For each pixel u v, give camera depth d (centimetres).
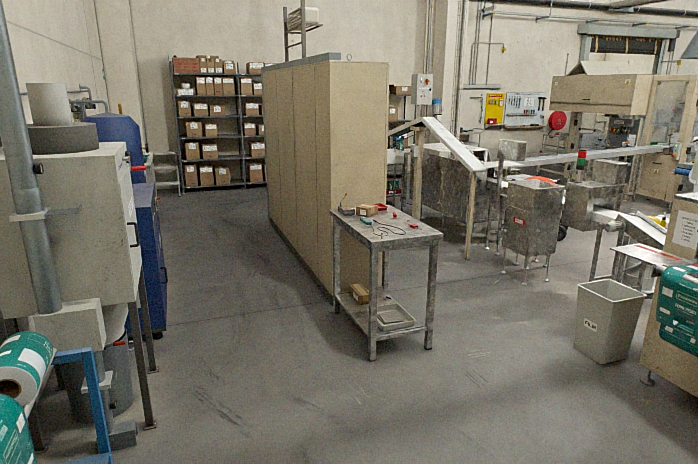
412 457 243.7
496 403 285.7
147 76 826.1
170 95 847.2
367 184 392.1
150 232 330.2
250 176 885.5
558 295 435.4
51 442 253.4
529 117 1127.1
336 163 377.5
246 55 872.5
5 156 196.7
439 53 943.7
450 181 576.0
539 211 436.3
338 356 335.4
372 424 267.6
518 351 342.4
